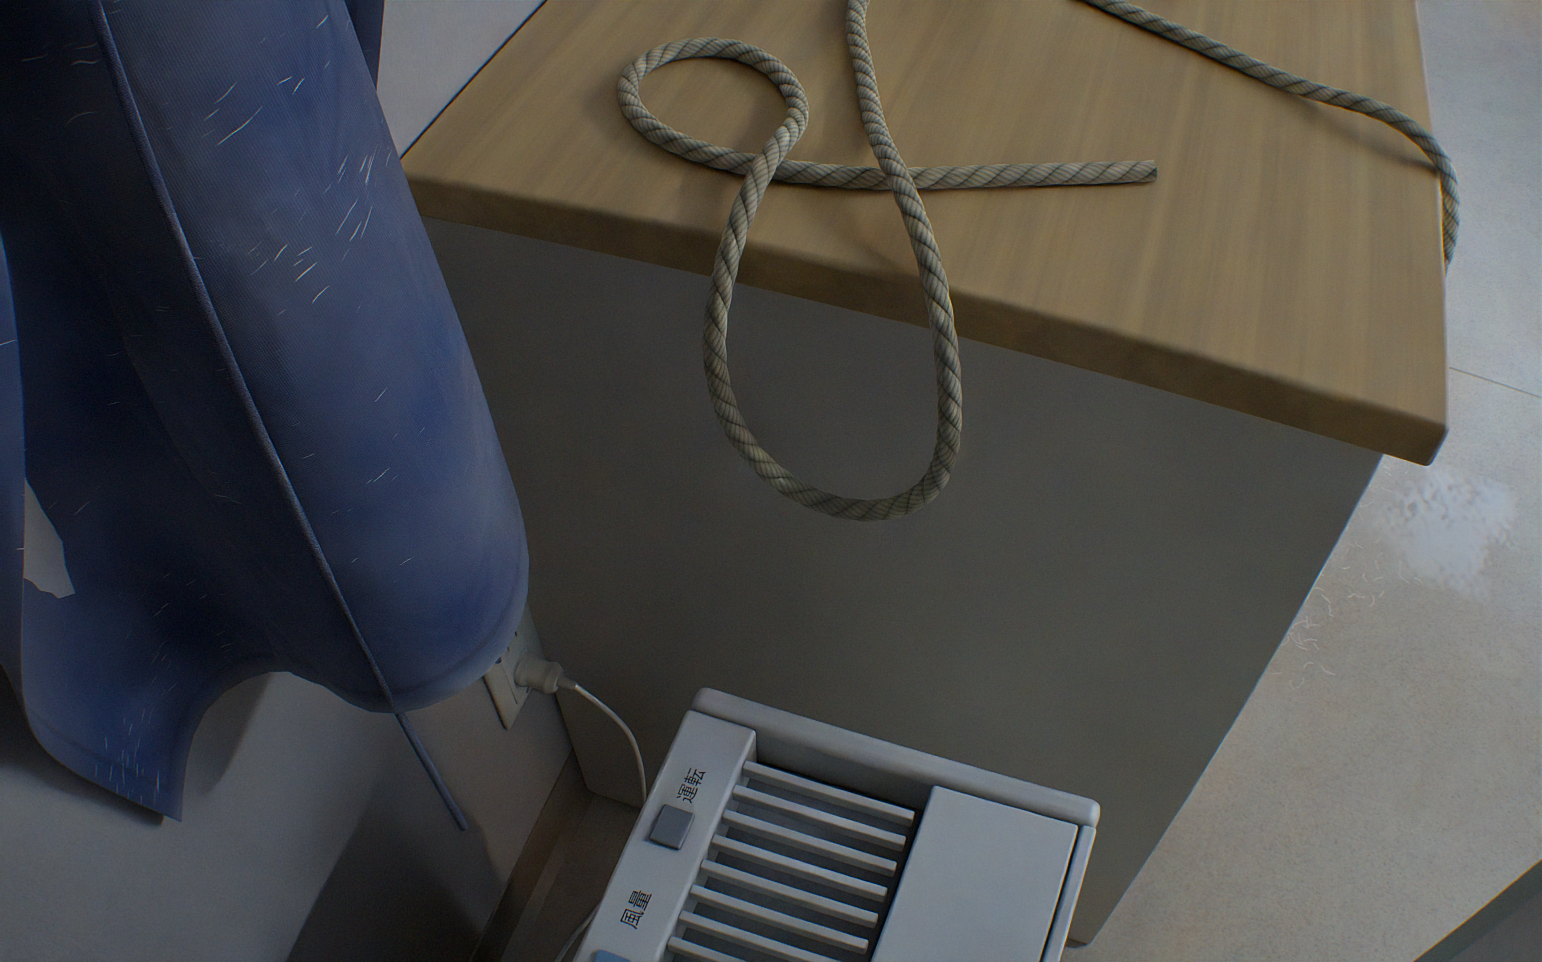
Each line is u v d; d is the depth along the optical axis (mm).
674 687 935
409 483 446
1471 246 1632
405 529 454
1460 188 1714
